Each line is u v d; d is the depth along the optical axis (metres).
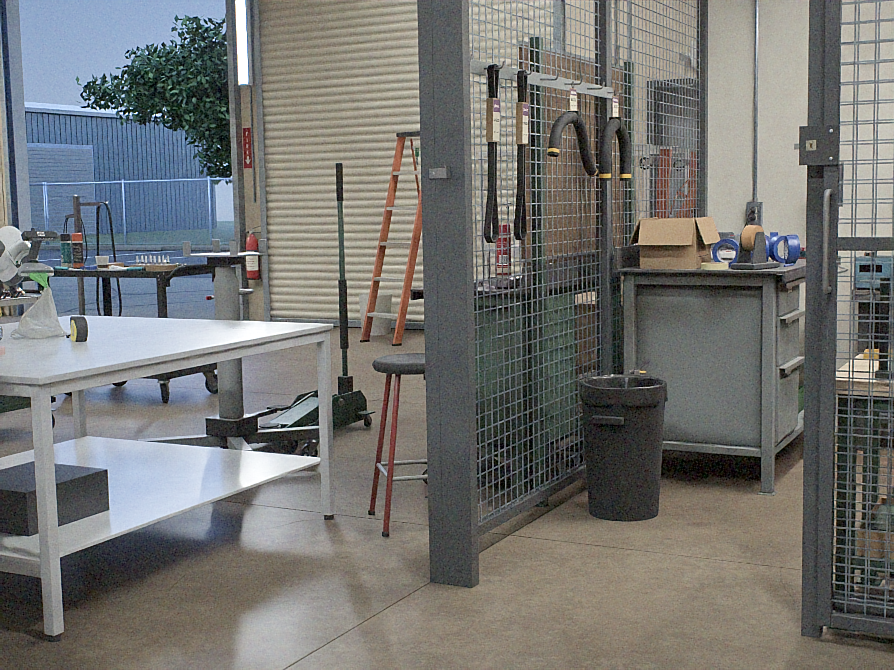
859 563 3.358
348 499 4.982
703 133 6.288
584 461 4.991
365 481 5.296
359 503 4.912
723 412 5.015
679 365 5.079
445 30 3.647
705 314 5.005
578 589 3.780
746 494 4.931
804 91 6.083
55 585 3.403
